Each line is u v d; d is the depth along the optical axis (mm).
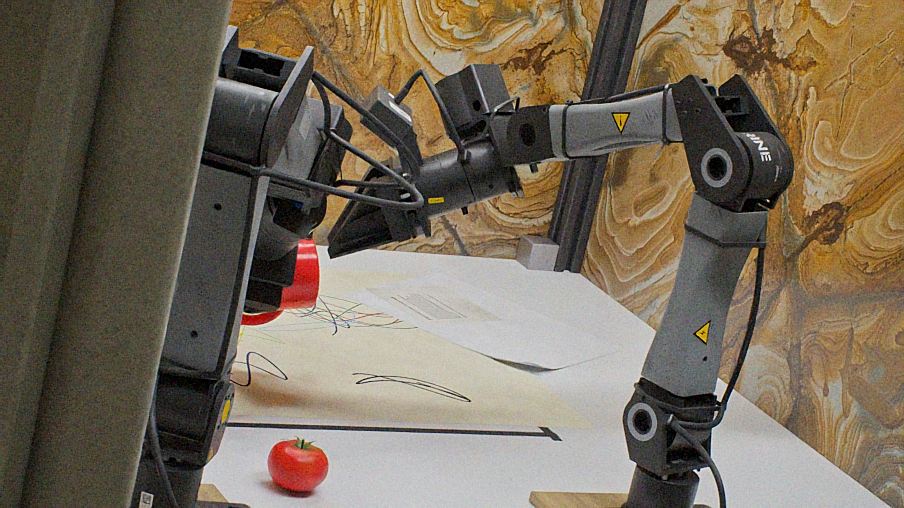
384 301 3130
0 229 1117
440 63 3280
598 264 3396
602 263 3387
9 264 1125
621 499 2640
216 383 2276
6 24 1087
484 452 2715
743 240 2486
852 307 2916
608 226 3380
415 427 2741
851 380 2909
